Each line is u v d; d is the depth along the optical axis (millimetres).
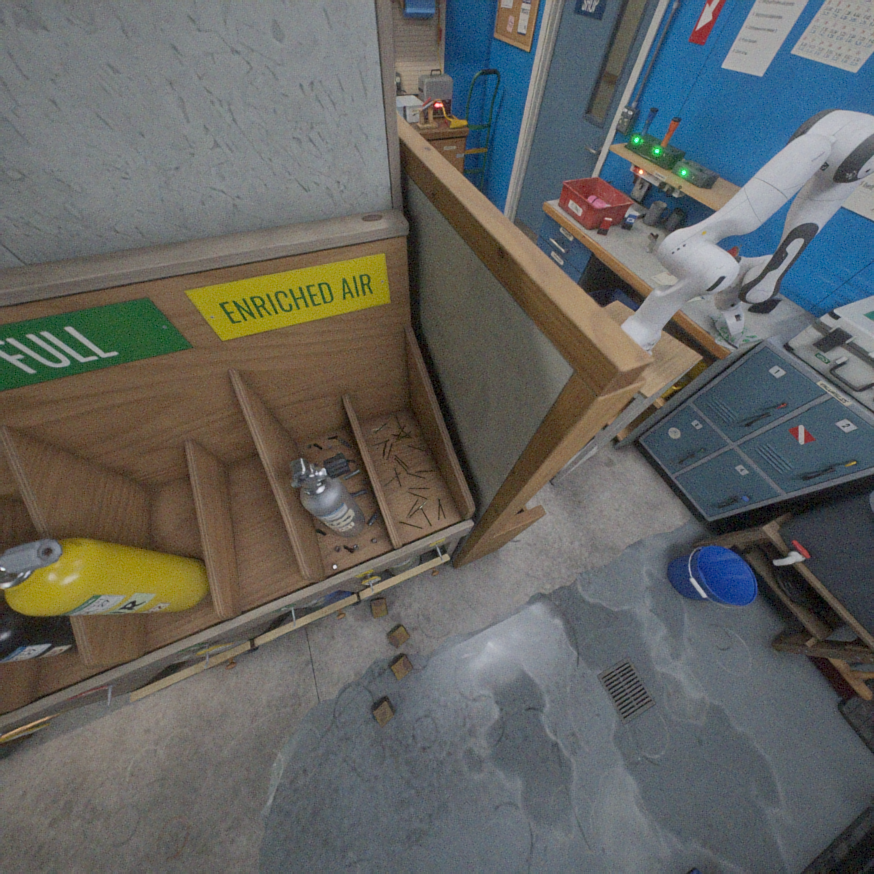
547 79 2292
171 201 416
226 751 1255
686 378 1649
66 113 329
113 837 1130
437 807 1196
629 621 1543
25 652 512
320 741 1279
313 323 592
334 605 1083
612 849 1158
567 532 1762
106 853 1110
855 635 1549
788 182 743
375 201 510
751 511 1866
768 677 1447
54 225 392
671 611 1573
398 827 1166
